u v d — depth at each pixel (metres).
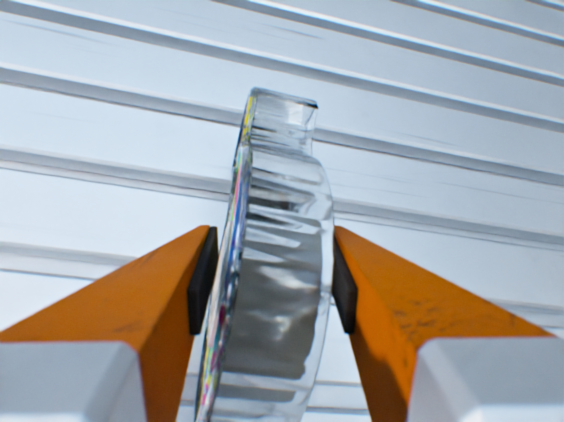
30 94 0.163
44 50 0.173
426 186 0.193
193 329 0.073
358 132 0.197
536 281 0.186
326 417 0.141
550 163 0.221
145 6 0.197
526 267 0.188
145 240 0.151
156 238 0.152
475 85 0.232
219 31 0.202
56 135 0.159
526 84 0.244
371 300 0.063
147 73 0.181
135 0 0.197
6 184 0.147
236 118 0.190
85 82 0.173
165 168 0.164
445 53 0.244
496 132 0.220
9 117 0.157
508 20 0.267
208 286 0.084
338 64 0.212
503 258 0.187
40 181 0.150
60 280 0.138
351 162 0.188
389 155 0.196
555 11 0.286
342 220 0.174
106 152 0.161
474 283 0.177
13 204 0.145
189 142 0.172
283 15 0.225
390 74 0.219
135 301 0.056
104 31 0.195
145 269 0.068
